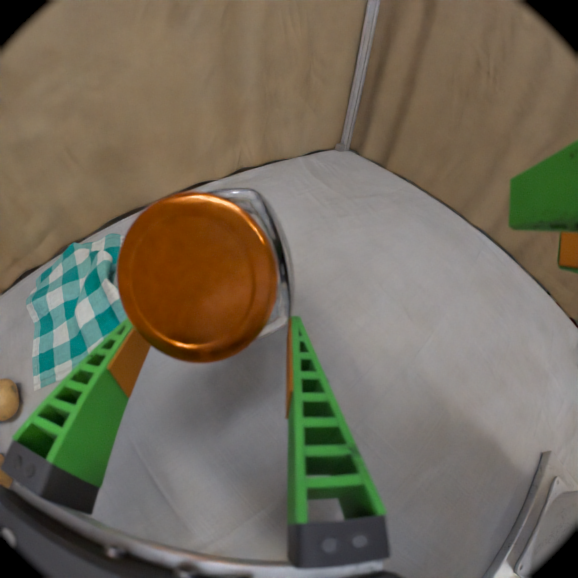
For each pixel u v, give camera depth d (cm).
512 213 5.6
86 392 6.2
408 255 34.0
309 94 41.0
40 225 24.2
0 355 17.5
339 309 27.1
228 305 8.0
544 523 8.6
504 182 33.3
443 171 42.9
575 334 27.5
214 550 11.9
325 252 32.4
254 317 8.0
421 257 34.1
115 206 33.1
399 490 15.8
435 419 19.8
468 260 35.3
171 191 38.3
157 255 7.7
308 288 28.5
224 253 7.7
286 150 48.6
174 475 15.5
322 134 52.4
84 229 30.4
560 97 15.5
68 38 11.1
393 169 51.9
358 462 5.5
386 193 45.1
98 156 25.7
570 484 10.8
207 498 14.7
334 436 6.9
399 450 18.1
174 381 20.6
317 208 38.7
